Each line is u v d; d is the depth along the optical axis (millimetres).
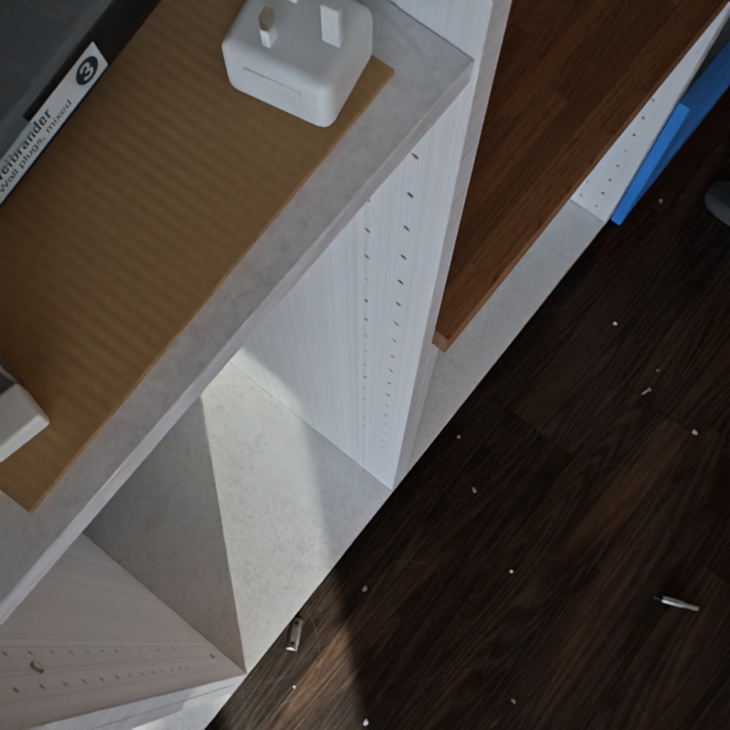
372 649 1675
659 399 1782
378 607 1693
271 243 415
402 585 1702
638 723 1642
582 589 1698
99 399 395
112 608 1138
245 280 411
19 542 384
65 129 425
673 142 1551
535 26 934
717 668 1663
